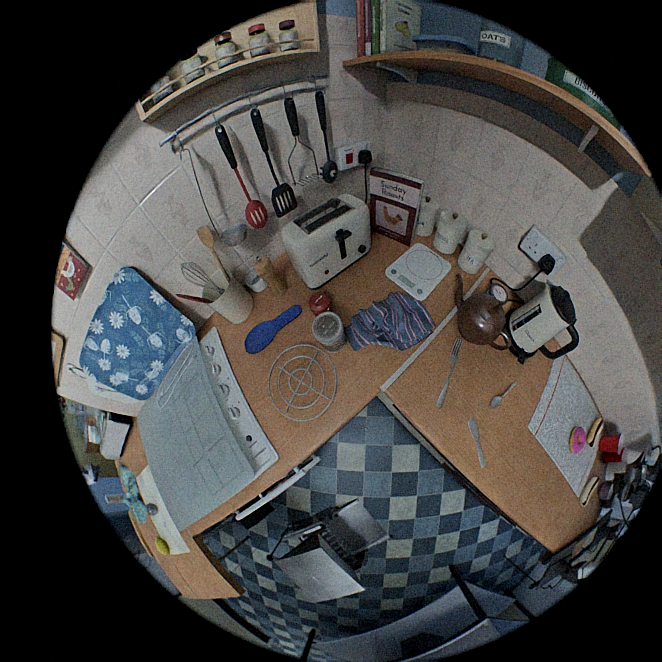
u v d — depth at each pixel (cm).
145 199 15.0
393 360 49.1
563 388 42.4
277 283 52.7
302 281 59.4
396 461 113.2
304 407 42.6
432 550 79.9
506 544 69.7
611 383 28.7
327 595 37.6
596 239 20.8
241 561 63.0
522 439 38.4
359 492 104.3
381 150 57.0
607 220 15.0
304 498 100.8
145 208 16.4
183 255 34.1
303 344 48.9
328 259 50.3
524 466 34.9
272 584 55.7
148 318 30.6
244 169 32.4
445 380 46.7
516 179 31.9
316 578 44.0
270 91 18.4
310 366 48.6
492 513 88.0
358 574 71.4
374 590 62.2
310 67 17.0
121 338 22.9
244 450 38.4
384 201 53.7
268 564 67.9
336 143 44.3
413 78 24.2
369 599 56.4
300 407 42.6
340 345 47.2
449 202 56.5
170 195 20.7
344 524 91.7
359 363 48.9
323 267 51.1
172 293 36.9
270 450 38.9
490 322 39.4
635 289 13.6
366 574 71.5
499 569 56.0
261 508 85.2
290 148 36.7
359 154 49.8
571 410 38.8
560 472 31.0
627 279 15.5
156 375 39.1
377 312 50.9
